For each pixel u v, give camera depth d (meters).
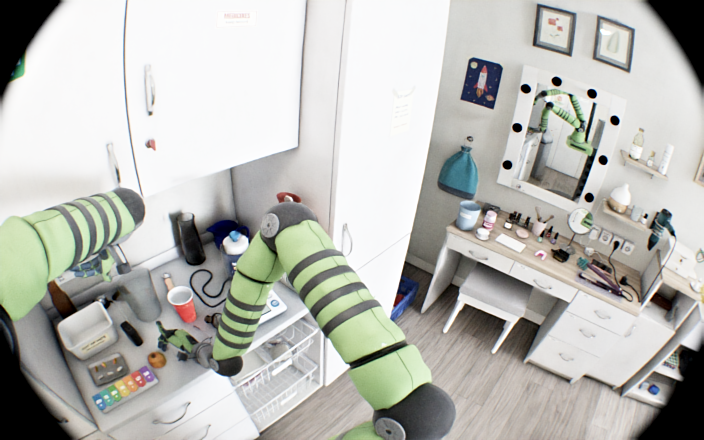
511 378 1.676
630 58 1.074
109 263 0.507
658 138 1.156
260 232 0.589
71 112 0.406
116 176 0.515
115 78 0.451
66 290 0.797
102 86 0.436
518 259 1.554
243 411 1.019
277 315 0.982
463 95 1.835
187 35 0.522
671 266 1.153
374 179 1.036
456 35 1.680
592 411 1.344
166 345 0.774
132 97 0.500
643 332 1.232
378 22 0.725
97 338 0.699
